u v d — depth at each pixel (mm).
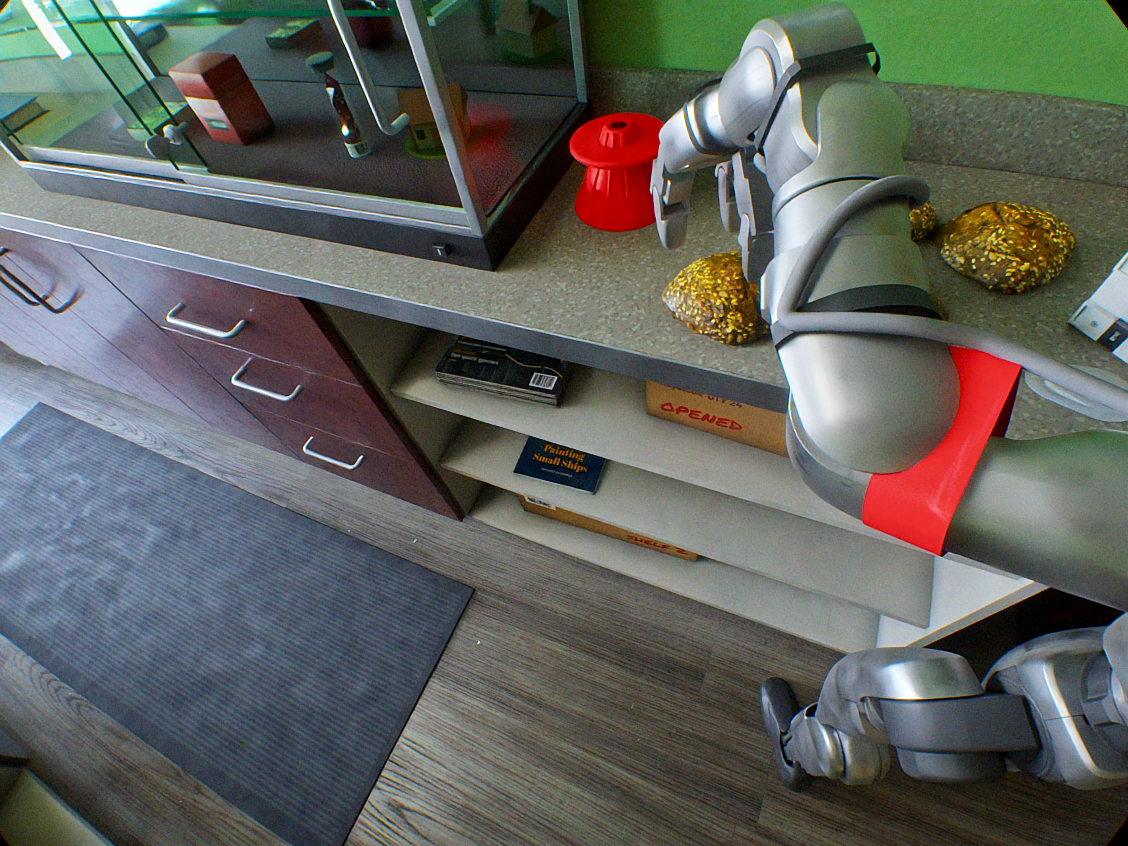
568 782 1067
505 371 836
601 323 537
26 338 1668
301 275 650
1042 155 564
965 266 505
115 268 870
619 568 1185
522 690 1177
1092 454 178
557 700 1156
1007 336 464
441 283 605
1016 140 563
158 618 1379
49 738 1242
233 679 1265
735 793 1020
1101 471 174
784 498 700
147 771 1176
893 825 958
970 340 194
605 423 805
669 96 676
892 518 205
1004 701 457
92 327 1230
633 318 535
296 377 945
